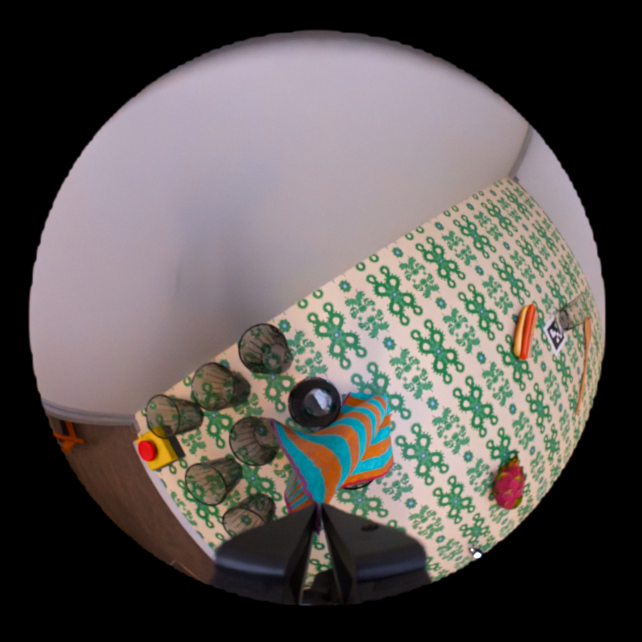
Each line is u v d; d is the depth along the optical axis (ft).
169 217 0.597
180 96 0.320
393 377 1.451
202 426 1.421
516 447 1.220
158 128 0.361
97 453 3.562
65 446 3.058
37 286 0.337
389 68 0.475
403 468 1.280
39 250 0.271
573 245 1.566
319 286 1.622
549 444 1.160
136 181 0.438
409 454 1.304
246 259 0.976
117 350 0.862
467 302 1.557
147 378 1.207
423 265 1.656
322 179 0.836
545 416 1.247
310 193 0.868
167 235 0.642
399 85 0.561
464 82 0.561
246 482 1.304
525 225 1.738
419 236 1.728
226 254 0.880
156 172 0.459
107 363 0.868
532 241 1.684
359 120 0.661
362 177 0.942
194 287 0.912
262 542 0.176
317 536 1.170
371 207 1.180
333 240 1.249
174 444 1.322
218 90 0.364
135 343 0.918
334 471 0.487
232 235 0.820
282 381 1.485
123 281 0.647
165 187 0.512
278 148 0.621
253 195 0.727
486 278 1.601
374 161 0.888
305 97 0.501
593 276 1.347
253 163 0.622
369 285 1.633
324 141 0.682
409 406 1.392
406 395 1.413
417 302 1.579
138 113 0.281
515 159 1.660
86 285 0.538
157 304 0.842
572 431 1.119
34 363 0.418
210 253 0.824
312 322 1.582
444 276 1.623
